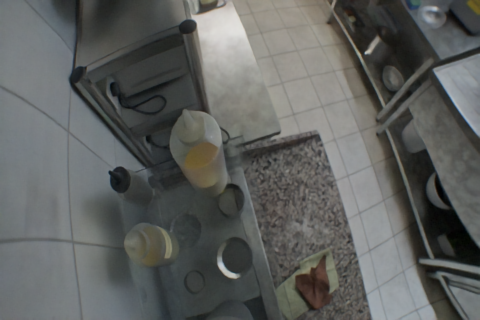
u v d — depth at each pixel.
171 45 0.483
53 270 0.288
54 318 0.272
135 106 0.757
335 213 1.036
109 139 0.635
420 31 1.284
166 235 0.429
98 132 0.565
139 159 0.899
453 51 1.224
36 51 0.349
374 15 2.134
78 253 0.359
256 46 2.292
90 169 0.484
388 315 1.600
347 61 2.266
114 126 0.634
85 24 0.493
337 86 2.173
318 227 1.021
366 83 2.195
